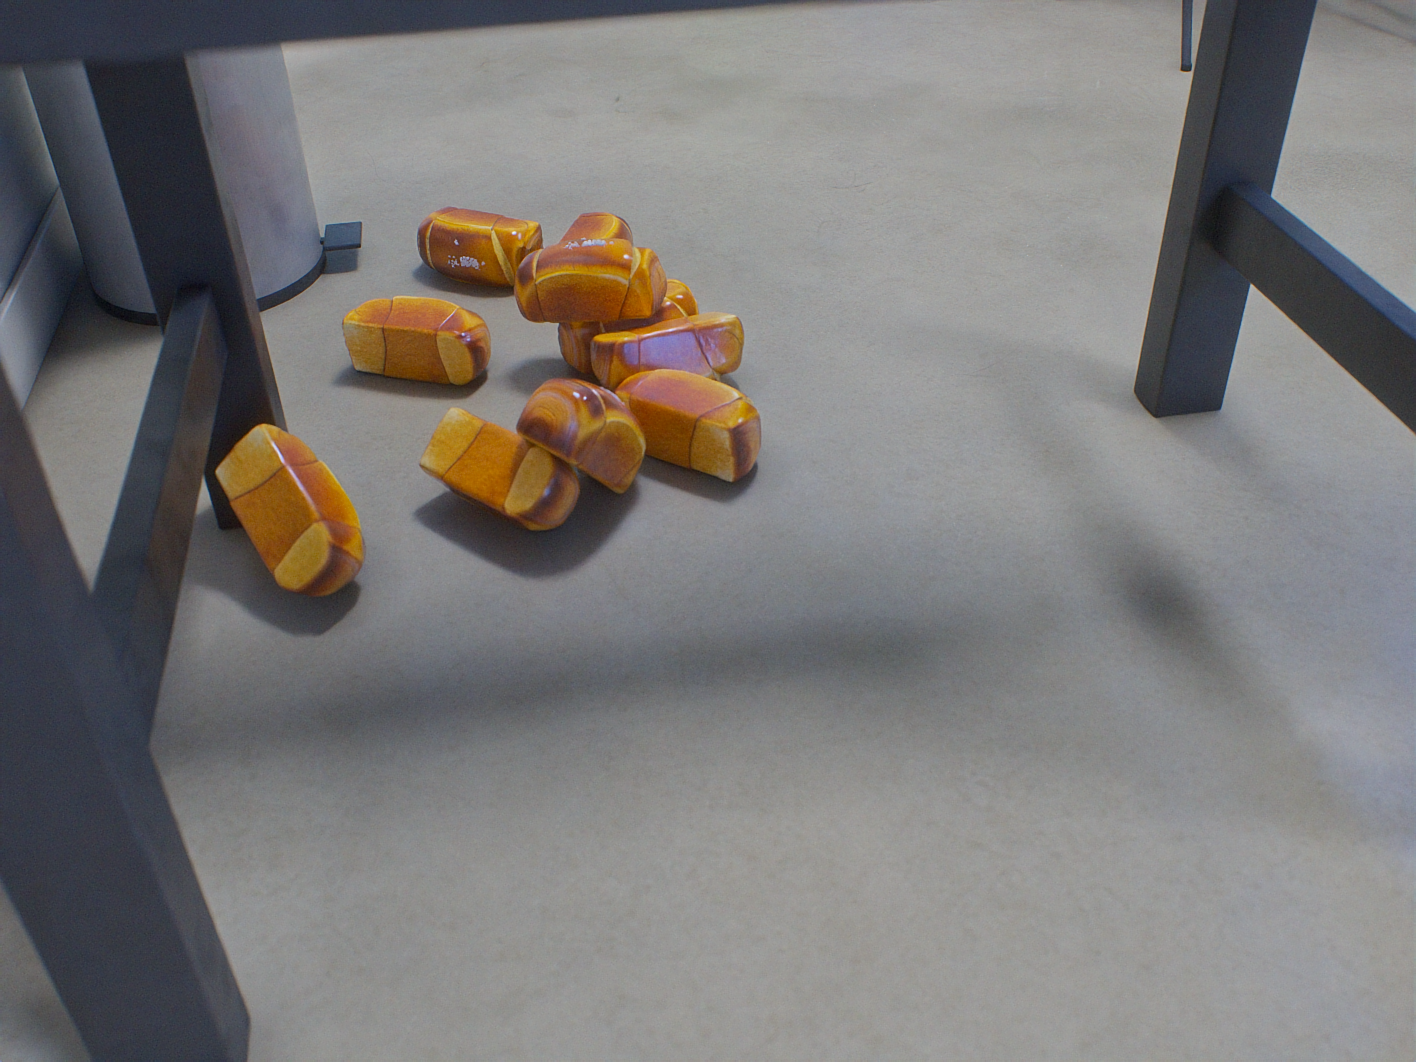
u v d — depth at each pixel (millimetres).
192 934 823
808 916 1000
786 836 1059
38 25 472
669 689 1193
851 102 2322
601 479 1363
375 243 1924
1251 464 1444
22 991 964
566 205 2012
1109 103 2291
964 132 2203
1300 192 1989
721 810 1082
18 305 1615
